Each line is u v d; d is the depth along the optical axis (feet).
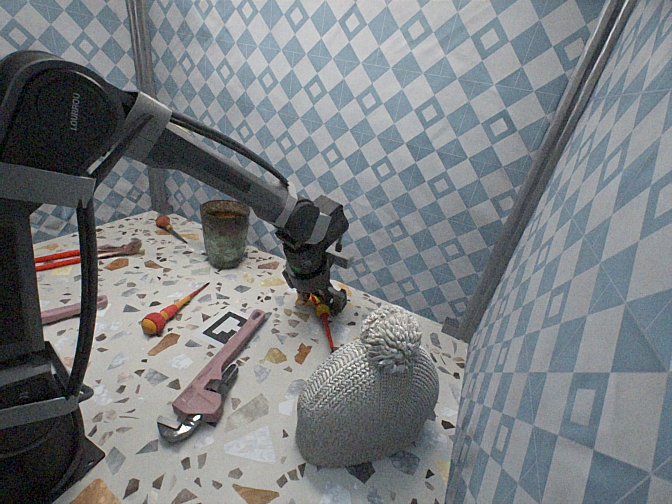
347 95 2.027
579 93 1.484
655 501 0.394
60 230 2.524
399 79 1.862
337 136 2.158
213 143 2.655
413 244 2.206
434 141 1.903
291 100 2.207
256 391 1.621
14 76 0.644
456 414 1.693
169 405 1.485
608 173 0.919
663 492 0.388
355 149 2.136
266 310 2.169
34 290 0.874
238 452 1.356
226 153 2.634
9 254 0.785
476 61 1.671
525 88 1.623
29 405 0.905
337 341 2.021
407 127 1.941
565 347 0.778
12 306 0.836
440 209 2.036
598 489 0.495
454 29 1.661
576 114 1.499
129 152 0.882
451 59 1.715
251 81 2.288
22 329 0.875
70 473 1.142
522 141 1.712
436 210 2.050
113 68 2.470
